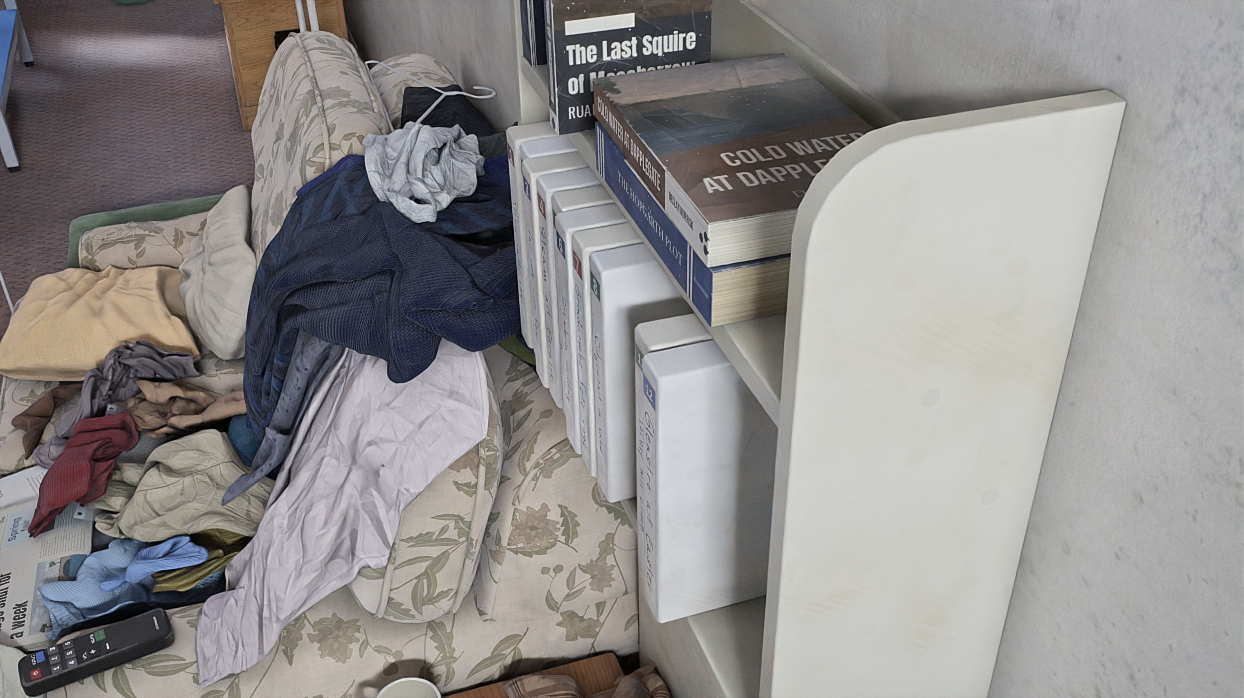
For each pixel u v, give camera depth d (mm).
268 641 1460
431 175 1617
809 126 681
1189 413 510
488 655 1555
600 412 859
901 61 678
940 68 641
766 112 699
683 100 715
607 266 785
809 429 552
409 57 2422
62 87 4595
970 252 526
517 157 961
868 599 635
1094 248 548
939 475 599
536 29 912
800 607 620
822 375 537
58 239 3597
